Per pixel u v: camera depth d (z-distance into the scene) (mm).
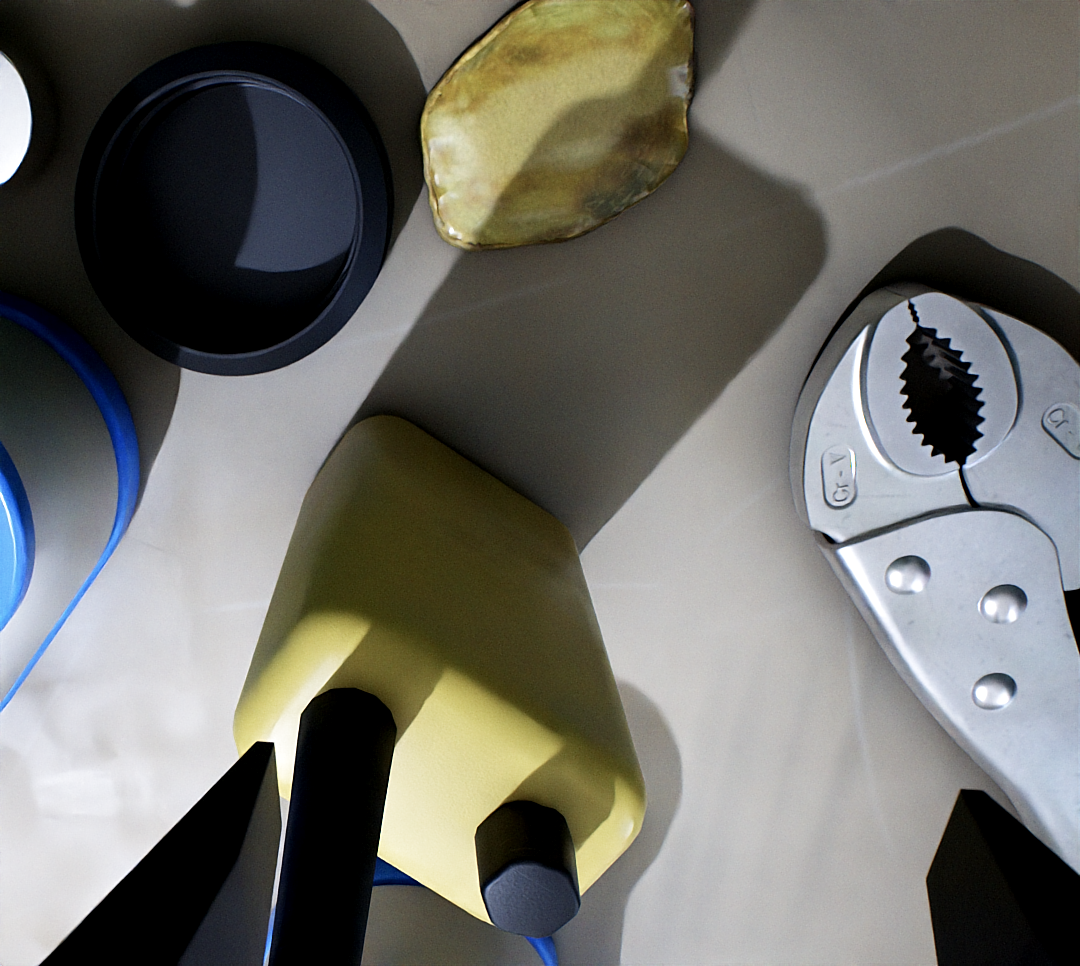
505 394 264
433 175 245
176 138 252
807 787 288
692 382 256
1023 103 227
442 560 200
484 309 257
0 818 331
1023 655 251
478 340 260
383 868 305
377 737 162
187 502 286
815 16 227
